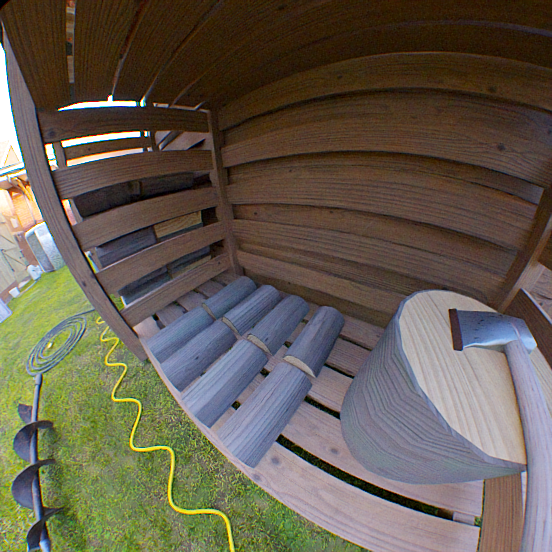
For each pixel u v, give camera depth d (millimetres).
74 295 1004
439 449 79
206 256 856
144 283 652
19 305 839
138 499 168
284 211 648
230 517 182
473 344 127
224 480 259
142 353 547
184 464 277
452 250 359
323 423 307
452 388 101
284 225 612
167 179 550
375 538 94
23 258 1754
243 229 751
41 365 399
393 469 133
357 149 346
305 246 606
